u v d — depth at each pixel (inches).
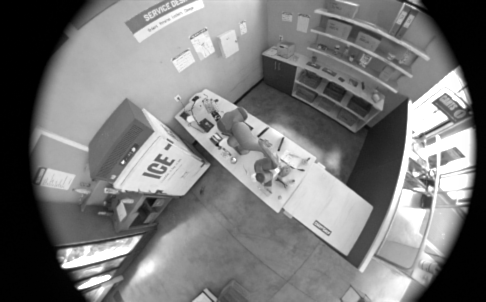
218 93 87.98
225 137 58.60
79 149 32.10
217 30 54.49
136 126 34.60
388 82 47.41
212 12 45.16
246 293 53.99
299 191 45.44
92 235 33.41
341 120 88.64
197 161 70.03
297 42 74.72
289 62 77.93
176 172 59.92
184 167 63.26
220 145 57.29
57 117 20.64
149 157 41.60
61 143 24.56
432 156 45.69
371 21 35.52
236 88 99.70
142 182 44.08
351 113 81.19
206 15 44.46
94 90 28.92
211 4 41.71
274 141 54.73
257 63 98.38
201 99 63.86
